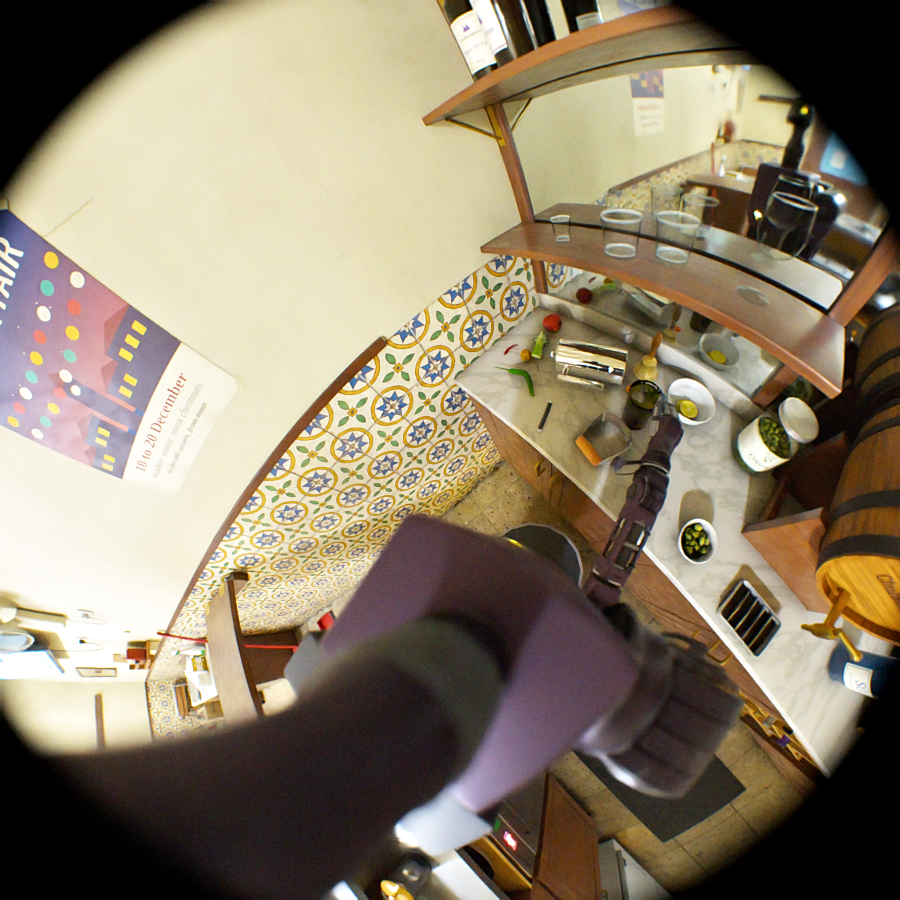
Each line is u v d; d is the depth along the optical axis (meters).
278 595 1.180
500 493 1.507
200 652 0.939
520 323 0.827
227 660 0.582
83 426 0.218
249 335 0.407
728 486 0.335
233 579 0.801
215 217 0.213
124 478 0.345
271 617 1.339
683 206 0.187
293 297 0.413
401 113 0.213
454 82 0.174
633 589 0.812
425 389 0.817
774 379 0.223
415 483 1.174
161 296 0.236
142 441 0.349
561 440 0.595
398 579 0.139
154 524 0.469
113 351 0.215
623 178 0.230
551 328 0.714
